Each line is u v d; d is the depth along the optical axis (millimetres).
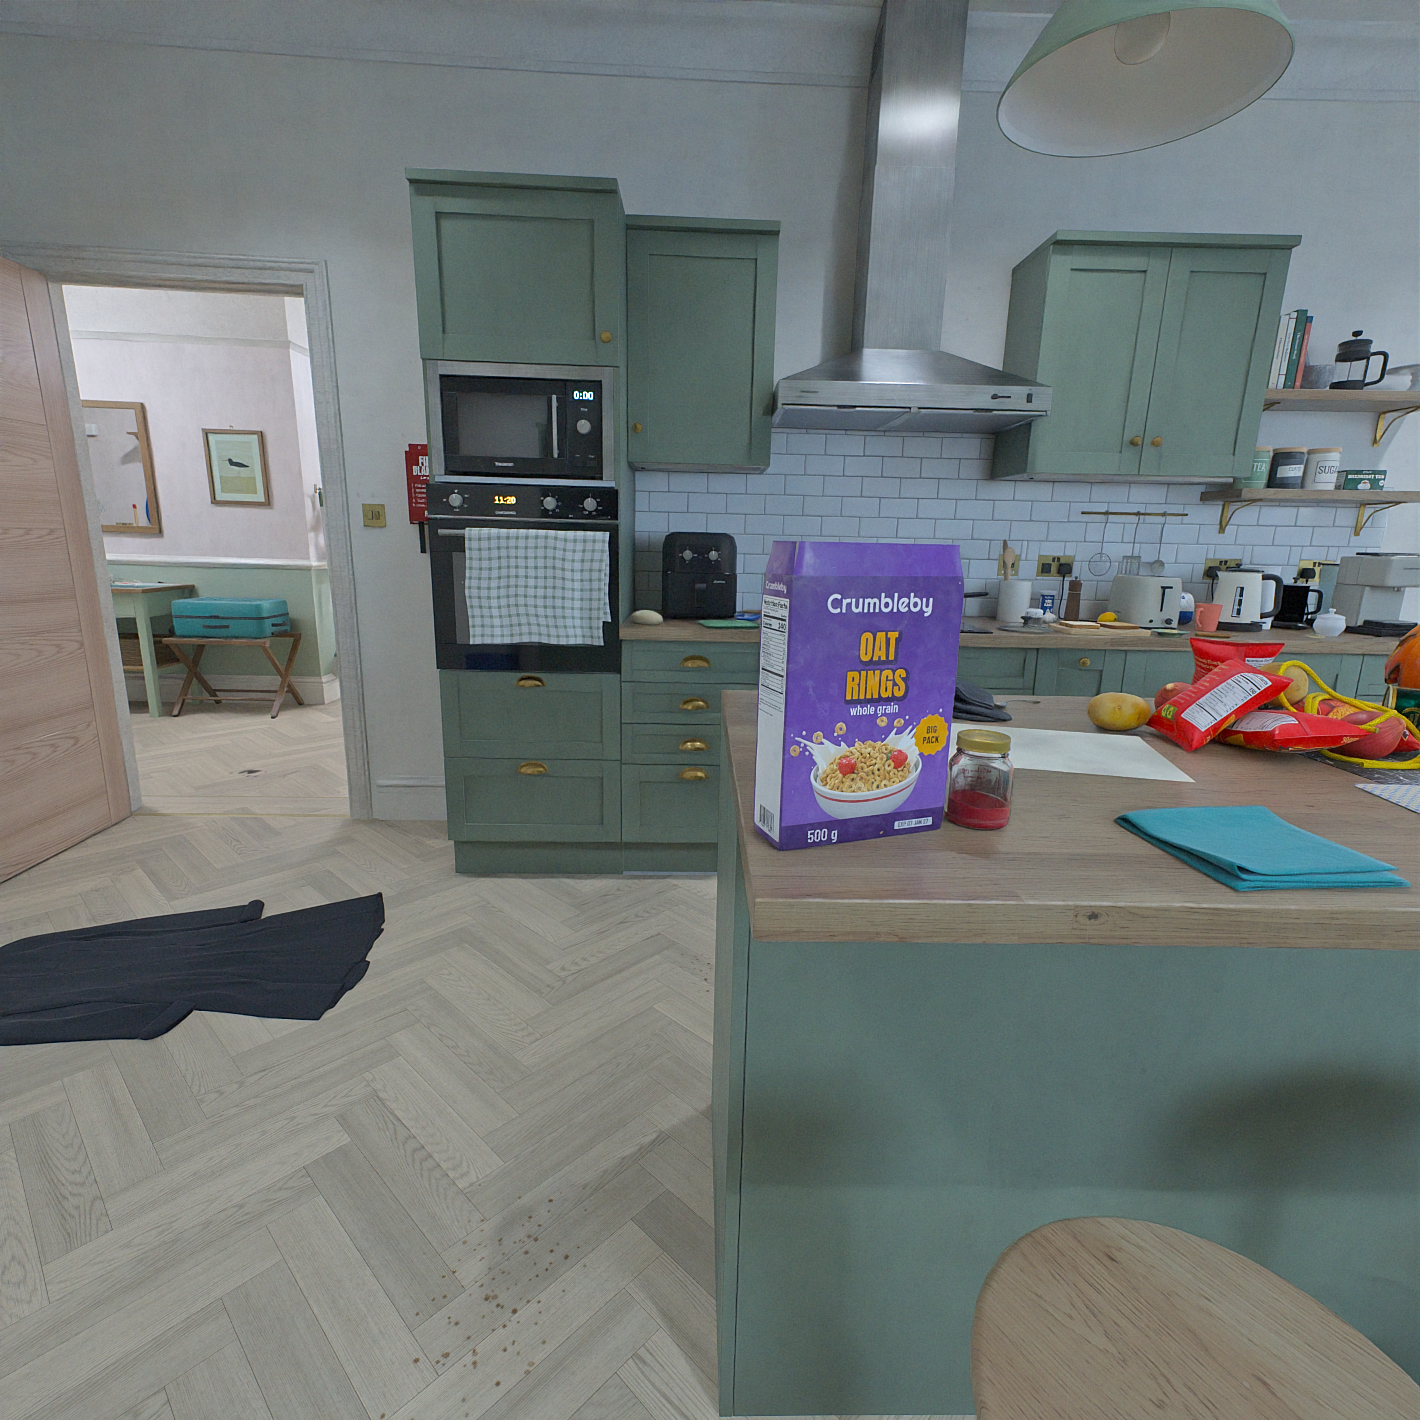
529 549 2384
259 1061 1786
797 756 723
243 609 4796
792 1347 1074
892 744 760
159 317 4812
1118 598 2878
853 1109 996
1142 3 791
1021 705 1444
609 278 2308
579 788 2658
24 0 2595
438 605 2477
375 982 2098
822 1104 993
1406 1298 1084
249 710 5117
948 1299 1064
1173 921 659
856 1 2547
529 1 2557
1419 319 2978
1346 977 975
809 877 686
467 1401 1109
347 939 2295
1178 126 1015
